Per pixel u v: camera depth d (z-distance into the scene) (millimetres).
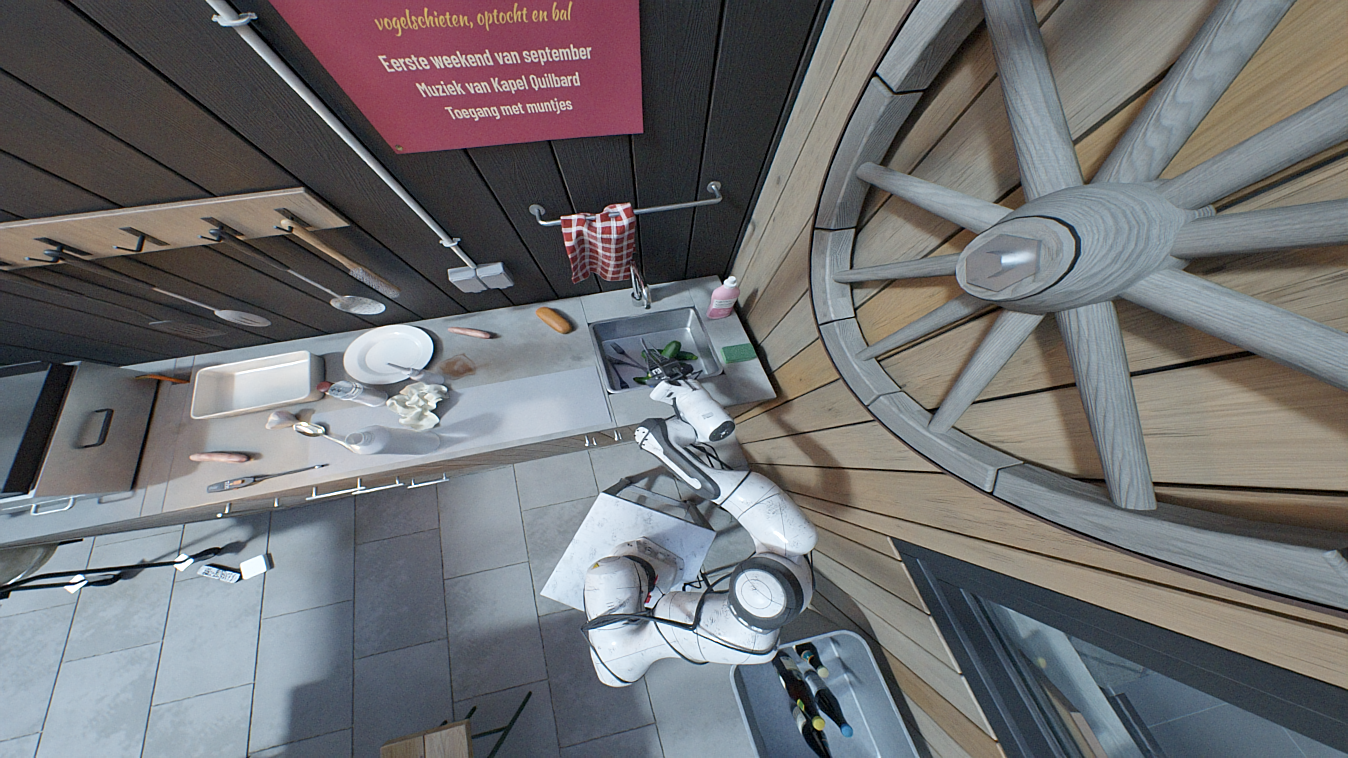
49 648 1434
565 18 428
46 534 819
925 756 894
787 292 832
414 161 572
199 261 685
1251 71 211
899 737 856
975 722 658
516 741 1339
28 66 381
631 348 1202
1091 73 271
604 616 566
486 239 780
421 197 641
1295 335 195
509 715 1368
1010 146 334
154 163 500
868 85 394
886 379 553
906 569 725
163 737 1331
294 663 1425
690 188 748
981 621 593
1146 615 347
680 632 522
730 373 1002
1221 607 294
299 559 1571
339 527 1624
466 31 422
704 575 1541
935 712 782
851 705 1011
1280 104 206
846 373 597
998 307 405
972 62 342
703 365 1180
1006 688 580
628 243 791
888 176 412
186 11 365
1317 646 253
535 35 439
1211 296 218
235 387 960
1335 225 173
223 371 958
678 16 451
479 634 1470
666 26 459
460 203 671
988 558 510
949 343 462
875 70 380
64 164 479
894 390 539
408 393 933
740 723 1368
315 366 957
